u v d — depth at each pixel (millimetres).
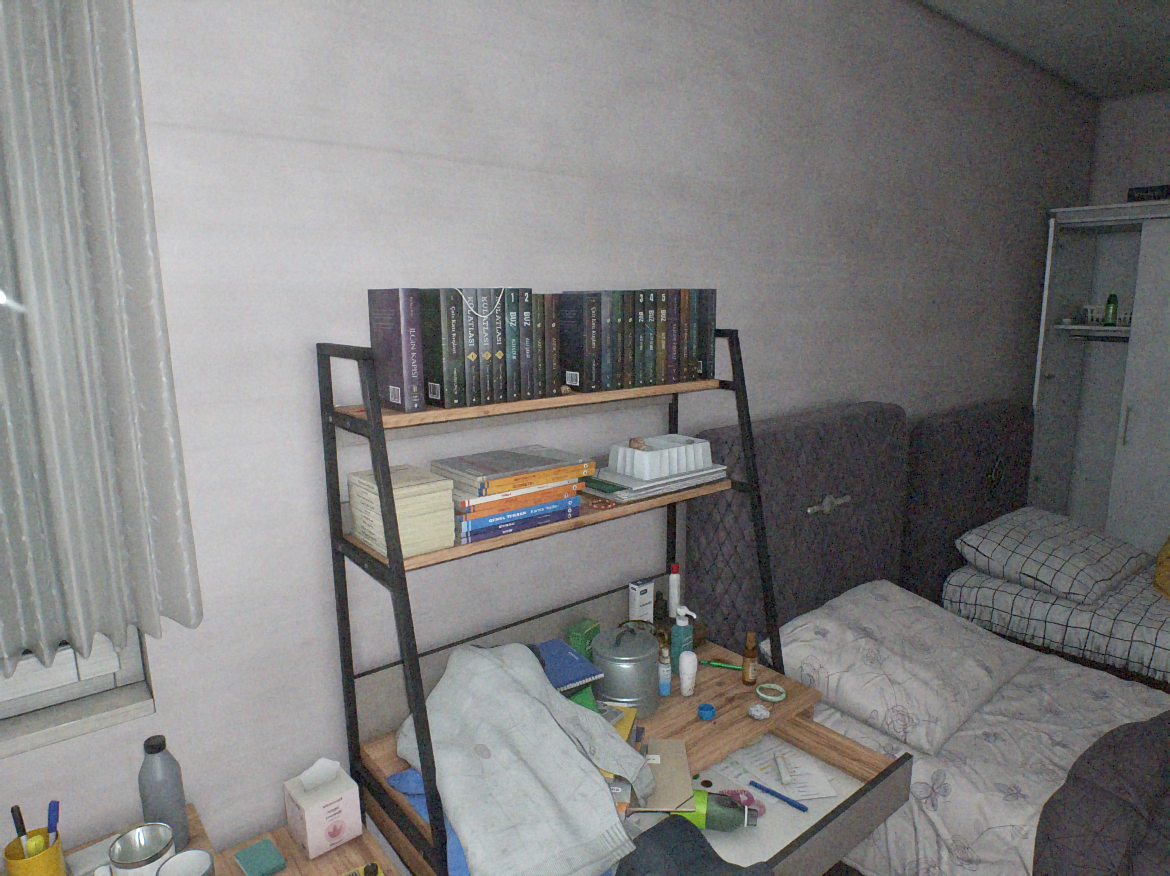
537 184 1715
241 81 1290
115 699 1336
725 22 2029
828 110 2381
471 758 1309
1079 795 1474
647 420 2053
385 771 1496
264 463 1412
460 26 1537
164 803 1238
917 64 2688
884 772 1555
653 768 1493
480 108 1595
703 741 1593
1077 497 4209
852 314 2635
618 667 1655
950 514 2960
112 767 1312
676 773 1476
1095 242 3963
